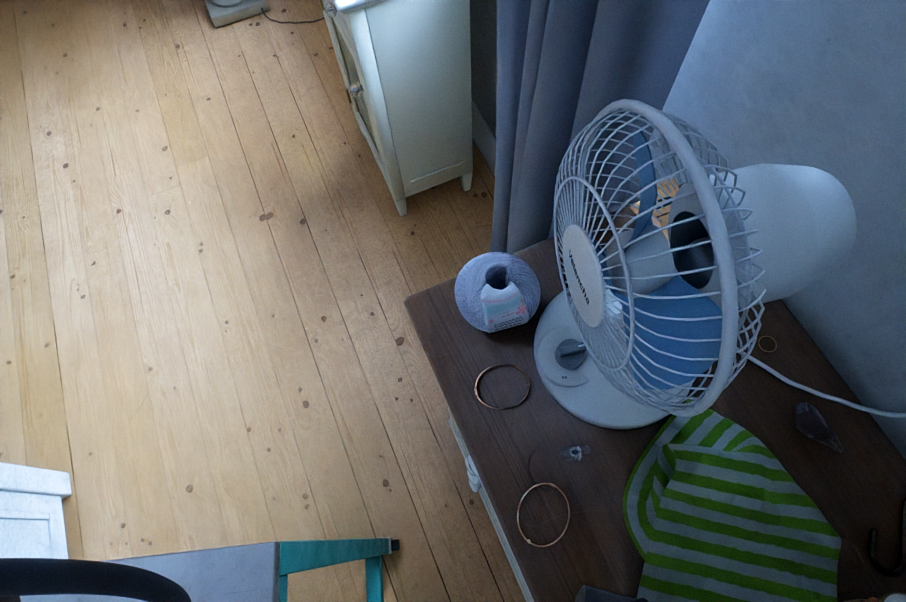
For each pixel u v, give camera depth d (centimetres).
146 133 189.0
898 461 54.5
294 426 144.0
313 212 171.8
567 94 61.9
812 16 48.1
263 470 139.7
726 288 28.0
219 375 150.9
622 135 64.8
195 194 177.1
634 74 55.2
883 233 49.9
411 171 151.3
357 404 145.6
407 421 143.0
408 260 163.0
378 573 109.9
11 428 147.6
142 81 199.5
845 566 51.0
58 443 145.3
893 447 55.1
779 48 52.5
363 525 133.0
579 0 51.5
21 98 199.0
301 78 196.1
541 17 57.2
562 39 55.5
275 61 200.3
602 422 56.2
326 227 169.3
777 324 61.1
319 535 132.6
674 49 53.1
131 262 167.6
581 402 56.8
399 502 134.8
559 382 56.9
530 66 63.7
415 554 129.7
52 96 198.7
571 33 54.7
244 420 145.3
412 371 148.6
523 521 54.0
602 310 36.2
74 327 159.3
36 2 221.1
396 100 126.4
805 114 52.7
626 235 37.8
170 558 55.0
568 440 57.0
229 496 137.4
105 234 172.4
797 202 34.8
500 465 56.3
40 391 151.6
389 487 136.4
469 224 167.1
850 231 35.8
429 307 64.1
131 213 175.2
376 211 170.8
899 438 57.5
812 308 61.8
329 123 186.7
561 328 59.4
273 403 146.8
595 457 56.2
